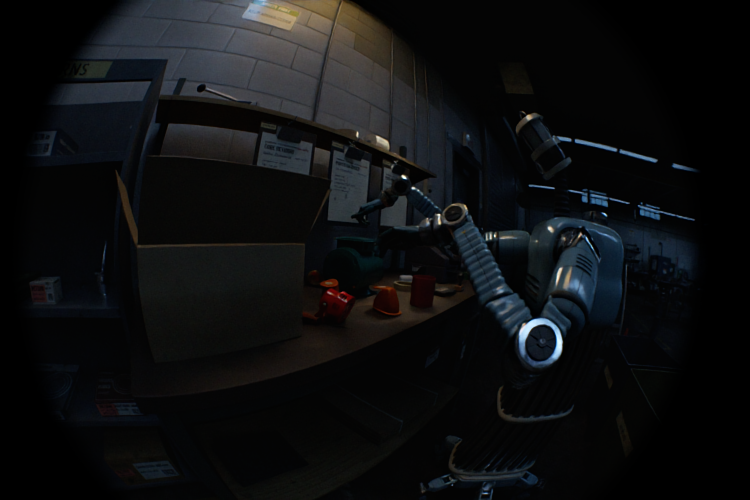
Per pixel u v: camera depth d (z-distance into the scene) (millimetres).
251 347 451
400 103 1645
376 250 628
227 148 865
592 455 325
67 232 303
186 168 270
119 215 360
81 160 208
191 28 470
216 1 462
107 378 356
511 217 5012
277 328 499
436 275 1293
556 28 939
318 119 1170
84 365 319
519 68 1437
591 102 1946
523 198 5447
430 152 2005
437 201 2155
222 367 354
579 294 261
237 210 376
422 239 551
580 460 392
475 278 398
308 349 489
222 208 354
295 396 444
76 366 268
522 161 4499
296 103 1060
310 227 515
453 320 941
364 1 1185
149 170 223
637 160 2240
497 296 347
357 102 1342
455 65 2491
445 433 903
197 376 301
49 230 213
